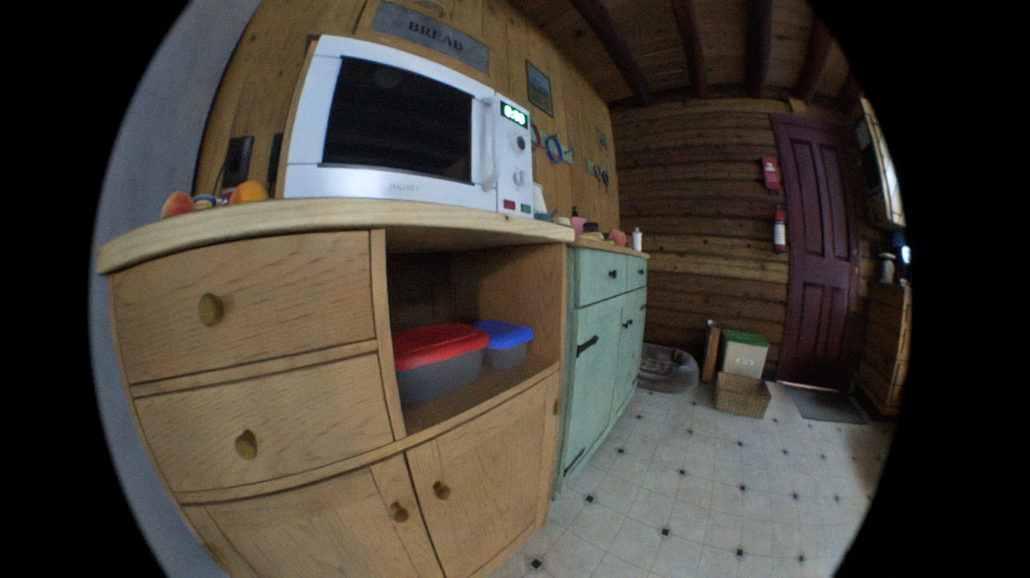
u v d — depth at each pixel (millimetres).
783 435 545
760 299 1135
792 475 315
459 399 373
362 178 262
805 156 514
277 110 338
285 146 225
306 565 144
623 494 703
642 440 981
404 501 266
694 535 411
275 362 160
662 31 774
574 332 632
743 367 1083
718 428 869
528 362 518
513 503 462
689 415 1064
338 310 207
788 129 572
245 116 266
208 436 89
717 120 1119
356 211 196
